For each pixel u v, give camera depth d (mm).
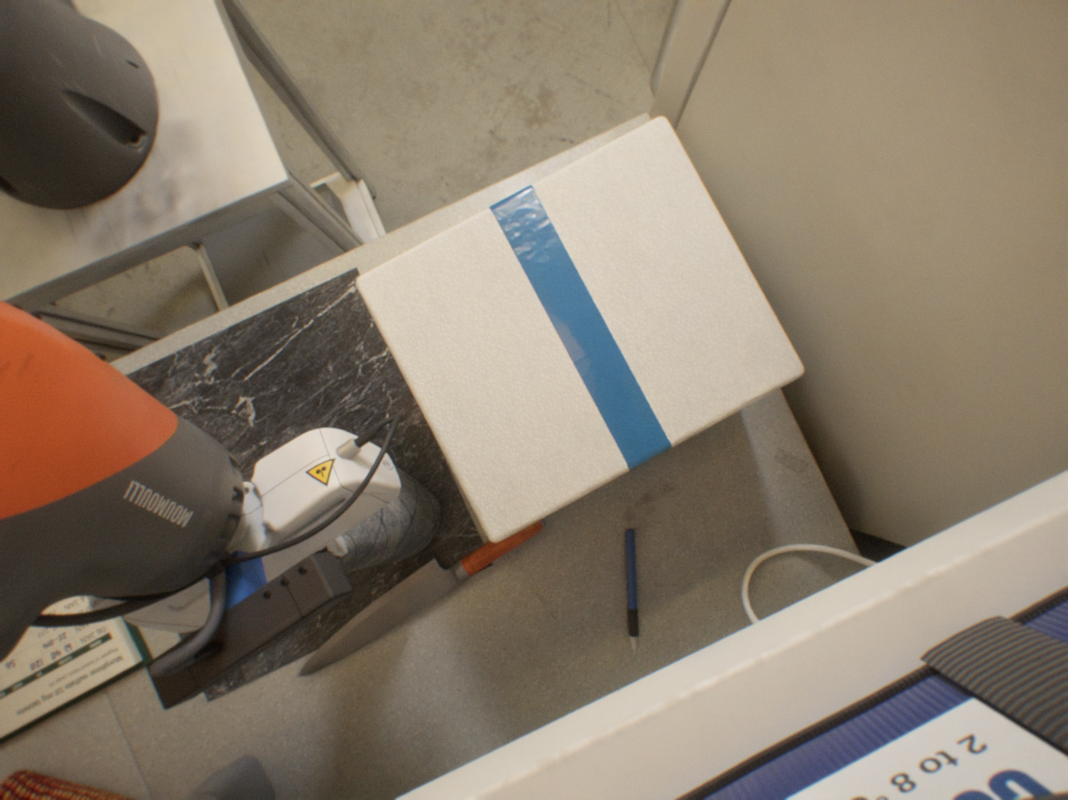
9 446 233
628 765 172
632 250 504
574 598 687
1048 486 191
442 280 502
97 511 267
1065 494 181
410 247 704
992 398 435
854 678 173
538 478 496
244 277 1378
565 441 497
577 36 1659
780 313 696
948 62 349
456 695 683
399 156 1644
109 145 711
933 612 174
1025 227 349
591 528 691
